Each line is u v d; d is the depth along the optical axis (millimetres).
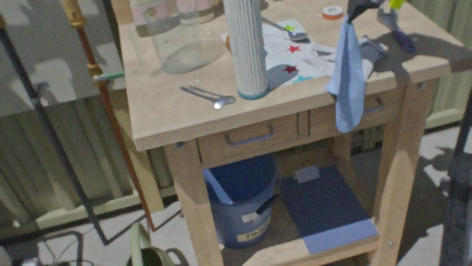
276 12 1214
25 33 1269
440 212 1724
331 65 989
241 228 1339
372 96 1049
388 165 1249
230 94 956
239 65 885
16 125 1541
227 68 1033
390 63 979
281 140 1064
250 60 868
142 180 1744
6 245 1840
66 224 1890
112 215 1901
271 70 1006
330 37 1088
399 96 1070
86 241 1798
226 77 1006
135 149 1642
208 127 910
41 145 1587
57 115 1557
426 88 1065
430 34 1050
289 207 1530
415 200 1779
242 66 882
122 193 1833
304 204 1533
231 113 907
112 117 1412
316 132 1076
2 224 1794
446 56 977
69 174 1506
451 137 2020
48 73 1359
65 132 1607
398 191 1291
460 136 1595
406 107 1087
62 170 1708
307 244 1413
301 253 1398
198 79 1011
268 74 996
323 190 1570
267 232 1458
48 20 1262
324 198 1543
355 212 1485
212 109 923
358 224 1449
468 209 1425
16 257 1776
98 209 1833
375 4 806
